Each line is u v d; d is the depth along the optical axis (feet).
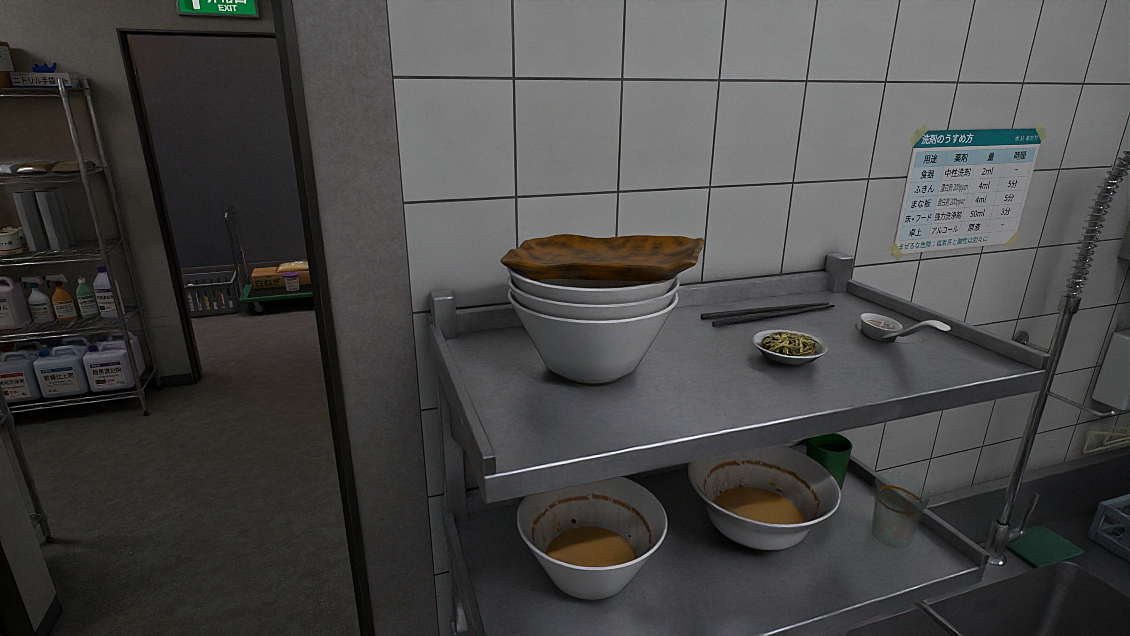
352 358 2.765
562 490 2.912
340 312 2.681
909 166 3.433
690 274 3.202
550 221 2.857
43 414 11.727
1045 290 4.167
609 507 2.915
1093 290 4.336
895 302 3.125
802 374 2.448
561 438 1.995
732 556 2.890
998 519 4.496
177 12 10.828
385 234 2.634
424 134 2.552
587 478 1.920
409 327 2.804
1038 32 3.422
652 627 2.509
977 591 4.341
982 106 3.465
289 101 2.458
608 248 2.443
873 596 2.669
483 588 2.697
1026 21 3.370
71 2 10.324
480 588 2.697
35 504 8.257
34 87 10.109
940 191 3.564
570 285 2.579
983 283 3.946
